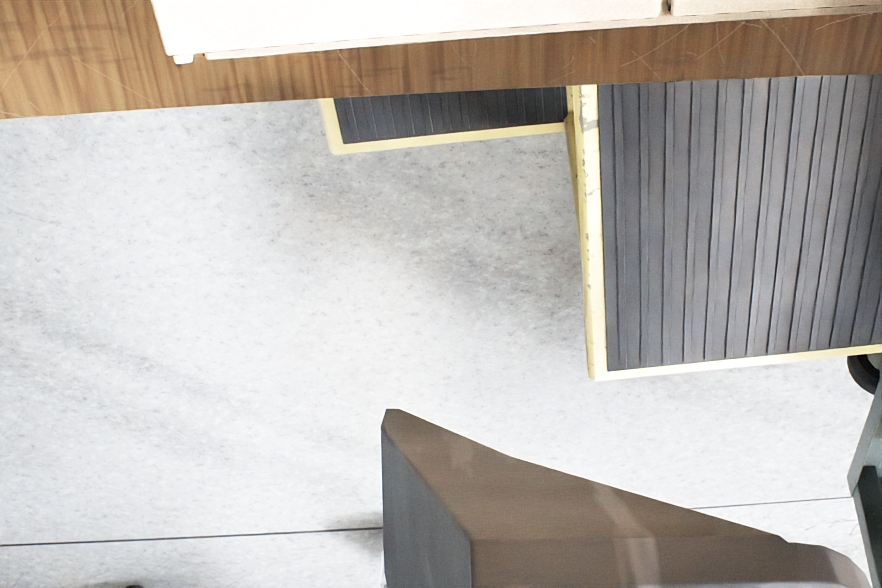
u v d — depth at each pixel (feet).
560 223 5.324
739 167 2.771
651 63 1.403
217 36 0.867
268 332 5.707
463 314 5.702
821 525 7.233
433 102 3.646
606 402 6.242
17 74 1.354
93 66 1.354
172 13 0.850
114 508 6.659
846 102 2.652
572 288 5.622
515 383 6.087
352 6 0.857
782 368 6.138
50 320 5.556
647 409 6.306
